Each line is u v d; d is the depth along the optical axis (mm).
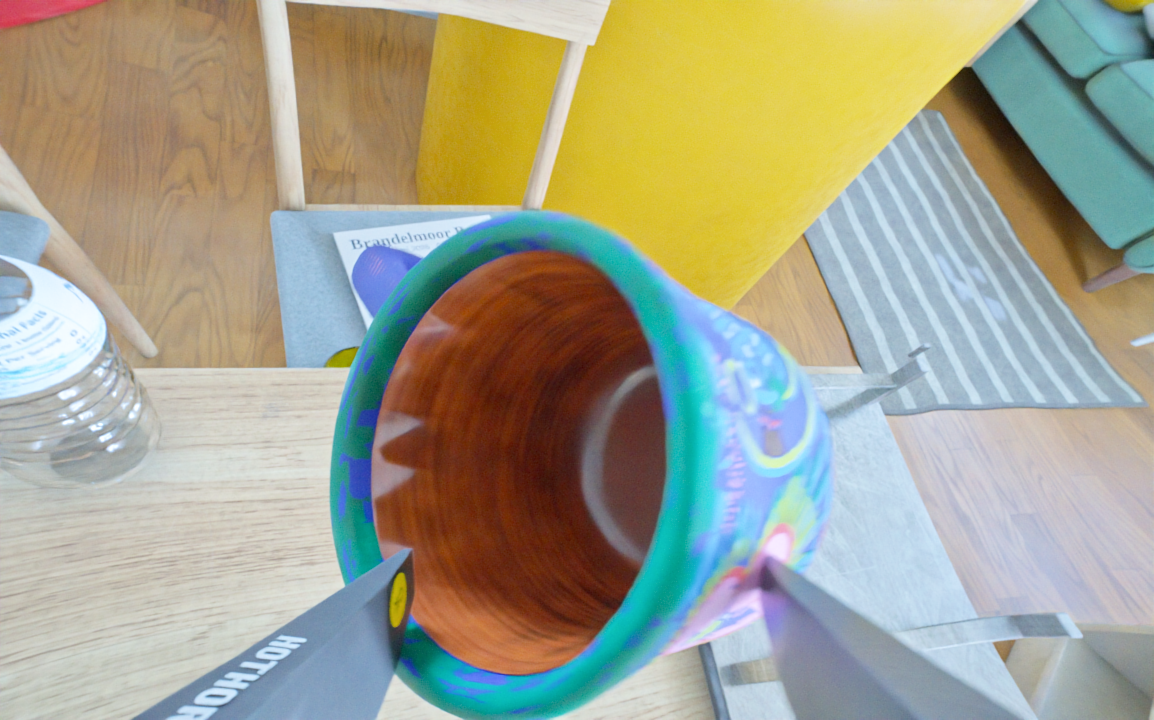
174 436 419
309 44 1704
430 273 130
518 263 129
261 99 1555
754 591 121
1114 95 2283
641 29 866
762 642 454
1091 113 2381
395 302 133
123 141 1373
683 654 457
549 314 154
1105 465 1904
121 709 351
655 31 861
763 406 114
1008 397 1922
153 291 1229
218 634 375
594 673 88
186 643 369
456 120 1220
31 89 1370
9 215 757
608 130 1001
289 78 755
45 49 1427
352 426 137
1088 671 1340
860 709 84
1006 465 1779
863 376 568
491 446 167
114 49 1485
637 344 182
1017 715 76
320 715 87
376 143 1608
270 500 418
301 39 1703
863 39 841
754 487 104
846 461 566
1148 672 1331
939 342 1946
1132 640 1315
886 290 1994
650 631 86
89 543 379
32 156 1296
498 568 149
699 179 1040
